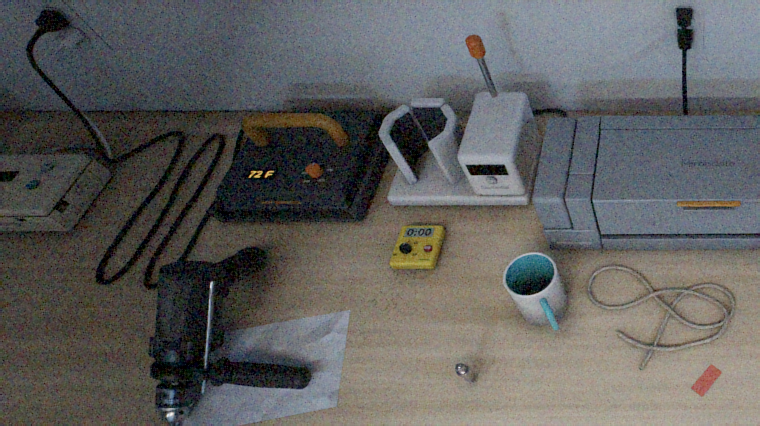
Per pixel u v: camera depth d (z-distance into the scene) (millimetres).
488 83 971
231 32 1048
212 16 1020
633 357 889
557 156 927
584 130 960
